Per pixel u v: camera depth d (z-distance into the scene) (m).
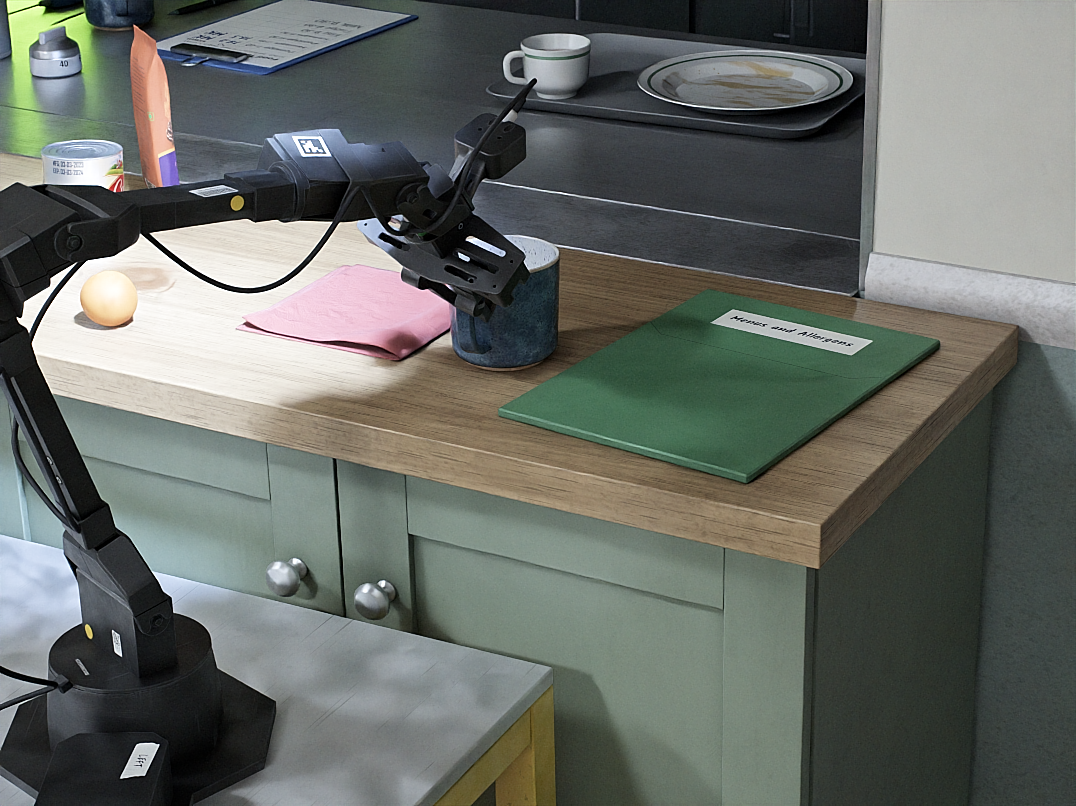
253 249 2.320
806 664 1.827
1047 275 2.079
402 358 2.042
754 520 1.760
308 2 3.237
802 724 1.845
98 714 1.727
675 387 1.956
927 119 2.083
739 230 2.333
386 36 3.073
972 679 2.236
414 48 3.014
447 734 1.807
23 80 2.916
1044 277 2.081
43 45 2.914
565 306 2.156
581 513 1.840
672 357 2.016
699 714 1.902
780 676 1.838
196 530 2.115
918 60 2.067
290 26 3.117
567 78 2.747
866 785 2.008
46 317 2.161
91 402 2.069
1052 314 2.071
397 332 2.065
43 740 1.796
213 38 3.068
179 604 2.012
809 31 4.710
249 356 2.062
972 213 2.094
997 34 2.021
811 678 1.843
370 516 1.993
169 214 1.656
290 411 1.954
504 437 1.890
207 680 1.765
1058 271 2.073
